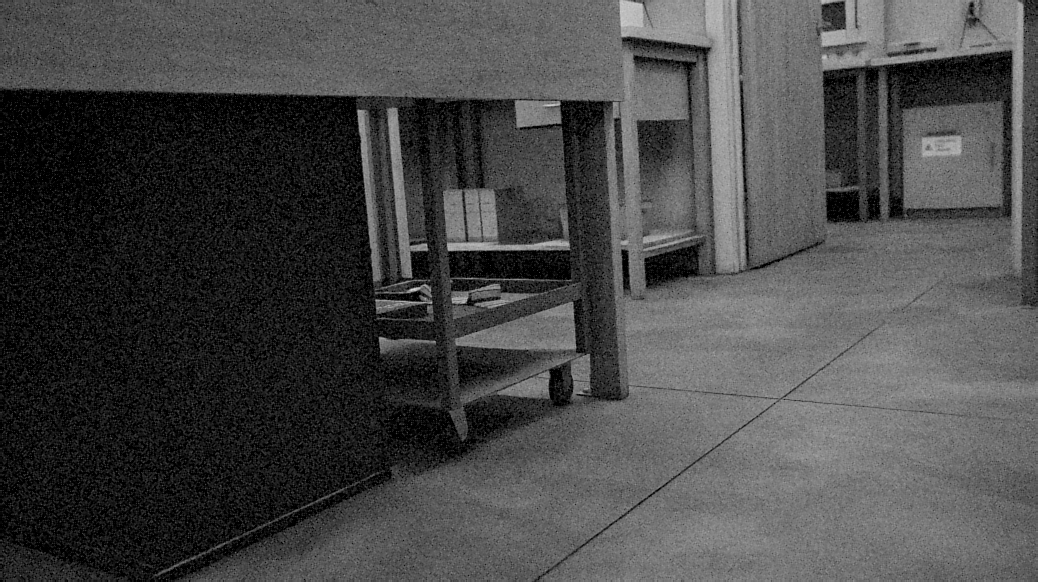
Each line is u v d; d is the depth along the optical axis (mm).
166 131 1170
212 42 1044
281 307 1328
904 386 1853
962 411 1664
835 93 5834
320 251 1386
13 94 1173
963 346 2154
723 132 3543
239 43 1074
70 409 1217
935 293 2871
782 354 2204
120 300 1121
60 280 1181
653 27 3651
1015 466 1381
